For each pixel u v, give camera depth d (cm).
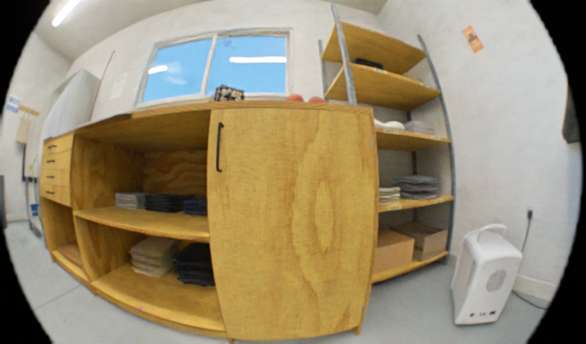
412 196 93.5
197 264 74.4
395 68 121.6
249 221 46.0
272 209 46.9
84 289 32.6
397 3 103.2
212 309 54.9
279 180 47.6
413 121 92.9
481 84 54.0
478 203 65.0
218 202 45.4
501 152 47.8
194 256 80.0
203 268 71.3
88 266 38.3
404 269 76.4
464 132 76.2
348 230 48.8
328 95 117.0
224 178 46.0
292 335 44.3
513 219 36.2
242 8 124.3
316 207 48.2
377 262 79.5
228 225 45.2
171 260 85.6
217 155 42.6
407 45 89.4
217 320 48.6
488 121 55.2
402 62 110.9
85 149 47.3
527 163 28.9
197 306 54.6
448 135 87.6
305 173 48.5
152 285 59.7
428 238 80.0
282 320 44.5
